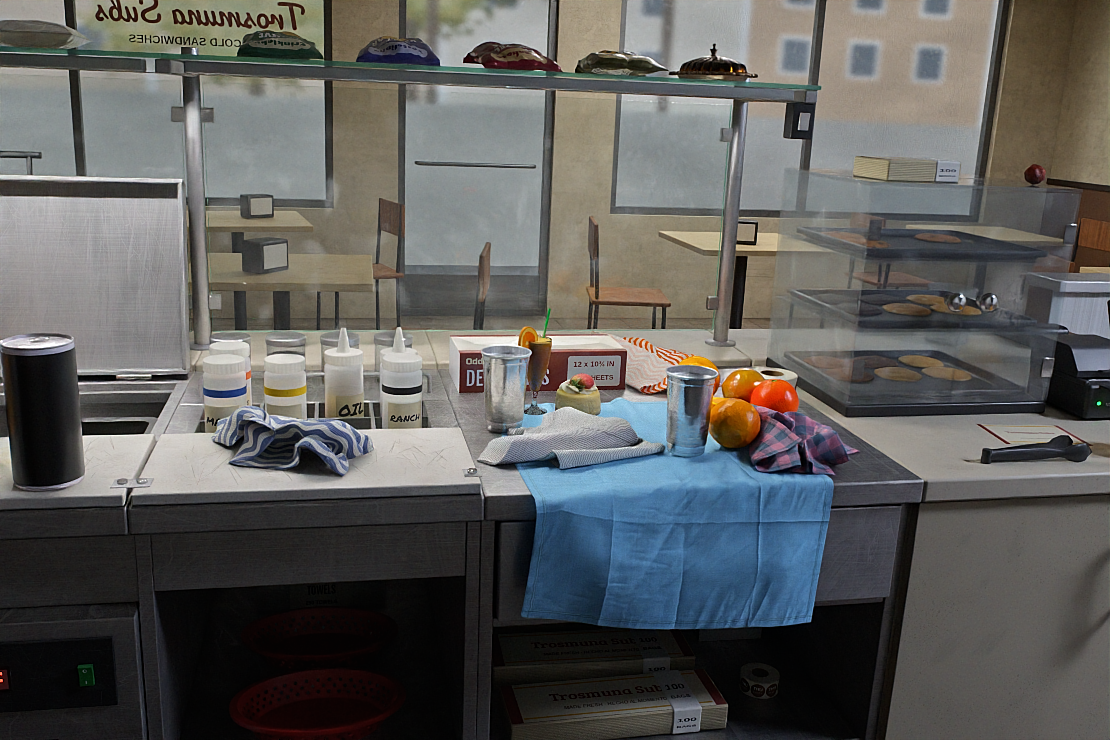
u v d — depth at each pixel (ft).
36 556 4.319
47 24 5.183
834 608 5.709
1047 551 5.229
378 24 20.465
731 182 7.032
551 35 21.363
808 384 6.324
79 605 4.410
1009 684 5.409
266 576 4.474
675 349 7.129
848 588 5.041
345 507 4.362
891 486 4.891
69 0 19.376
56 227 5.929
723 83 5.730
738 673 6.001
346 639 5.974
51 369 4.066
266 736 4.952
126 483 4.280
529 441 4.873
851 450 5.266
